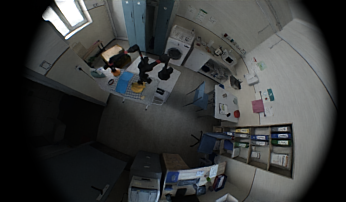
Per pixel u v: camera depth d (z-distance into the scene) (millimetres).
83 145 564
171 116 1716
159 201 481
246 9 496
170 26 1260
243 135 1031
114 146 1064
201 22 1148
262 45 916
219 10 753
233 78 1791
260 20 519
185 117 1822
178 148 1543
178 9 927
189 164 1484
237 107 1608
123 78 713
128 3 535
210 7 753
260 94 1006
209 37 1490
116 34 1525
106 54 1080
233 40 1210
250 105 1267
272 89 780
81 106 921
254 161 698
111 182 349
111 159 716
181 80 2086
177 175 744
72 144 553
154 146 1390
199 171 845
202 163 1406
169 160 1080
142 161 871
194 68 2206
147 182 534
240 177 756
